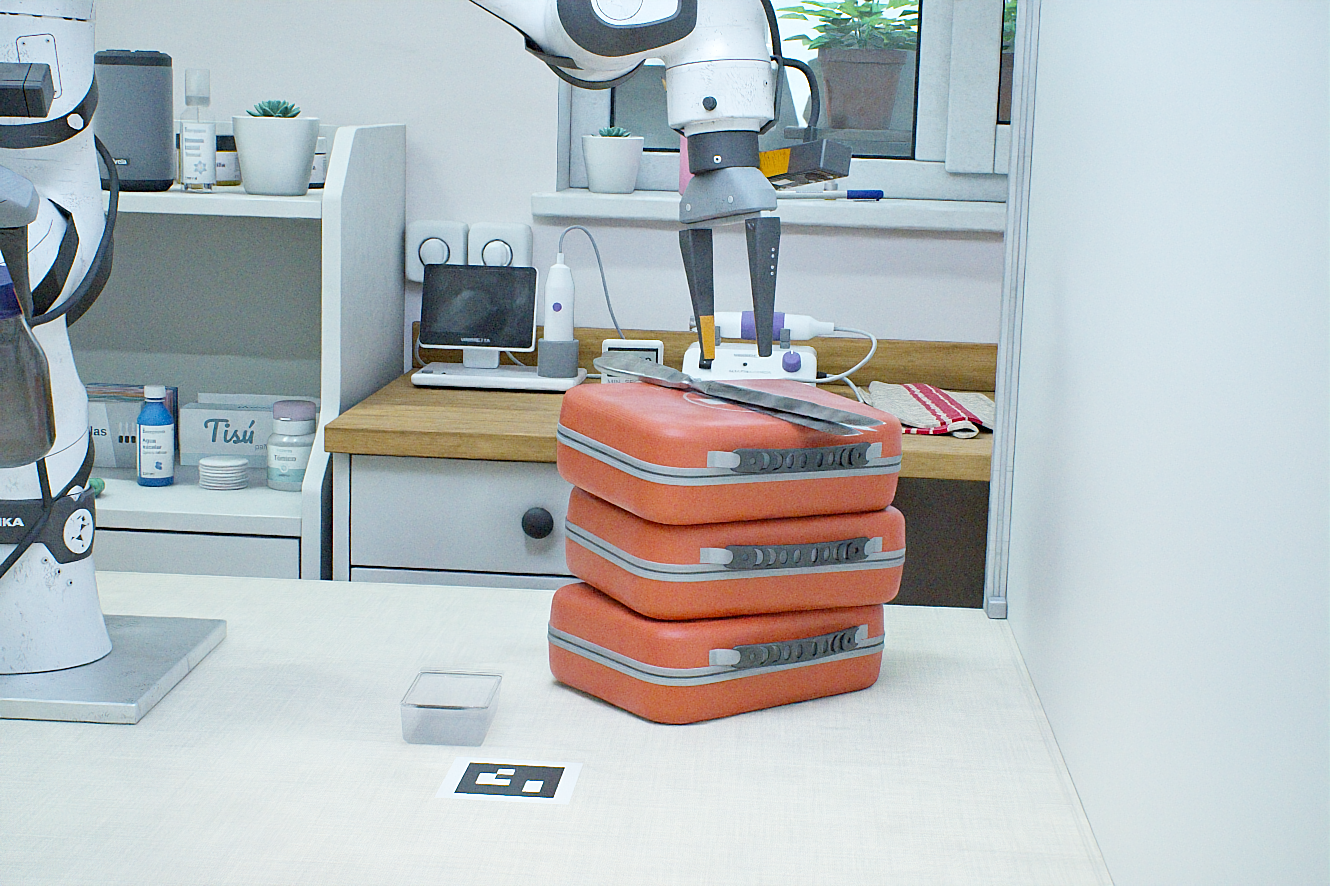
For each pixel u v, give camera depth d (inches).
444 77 107.55
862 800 61.36
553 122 107.46
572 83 73.65
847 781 63.01
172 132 98.05
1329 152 36.15
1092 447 62.17
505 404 98.06
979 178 110.65
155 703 68.32
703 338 72.08
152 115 96.67
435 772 62.71
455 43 107.23
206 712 67.90
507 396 100.55
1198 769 45.07
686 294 108.31
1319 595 35.64
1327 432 35.54
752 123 69.86
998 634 80.67
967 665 76.17
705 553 67.51
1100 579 59.65
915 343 106.96
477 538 92.24
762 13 69.75
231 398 106.04
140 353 110.26
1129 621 54.52
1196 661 45.73
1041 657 72.01
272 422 104.20
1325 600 35.24
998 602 82.91
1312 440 36.52
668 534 67.17
